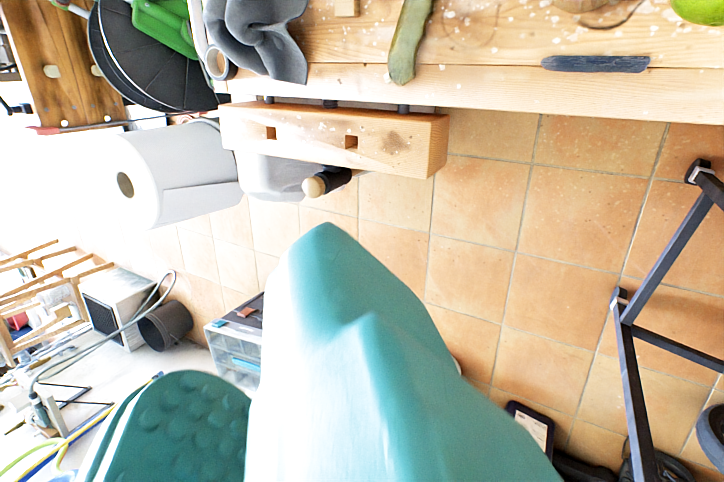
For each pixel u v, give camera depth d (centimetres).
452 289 150.9
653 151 104.3
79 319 275.3
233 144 60.9
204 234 218.6
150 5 83.9
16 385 216.3
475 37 38.8
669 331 118.0
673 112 33.3
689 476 124.1
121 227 263.2
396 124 46.3
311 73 49.6
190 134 91.4
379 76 45.2
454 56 40.4
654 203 108.3
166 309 249.5
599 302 125.2
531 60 37.1
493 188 129.3
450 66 41.0
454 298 151.9
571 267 125.7
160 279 261.5
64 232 312.2
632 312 102.1
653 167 105.7
